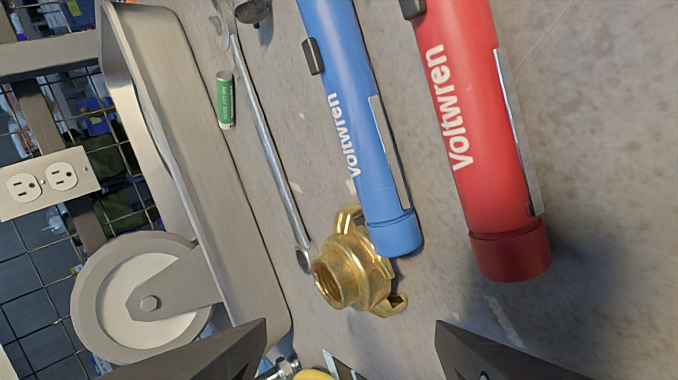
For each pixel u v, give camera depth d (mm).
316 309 291
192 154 303
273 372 368
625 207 91
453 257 146
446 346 124
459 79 95
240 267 320
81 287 342
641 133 83
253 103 236
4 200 461
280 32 191
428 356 185
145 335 371
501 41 101
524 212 99
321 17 133
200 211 304
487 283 136
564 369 89
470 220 107
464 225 135
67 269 5983
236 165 326
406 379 212
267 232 322
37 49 482
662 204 84
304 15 137
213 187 312
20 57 474
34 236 5799
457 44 93
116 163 2077
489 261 105
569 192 100
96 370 6139
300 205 246
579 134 93
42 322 5830
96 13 317
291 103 207
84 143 2015
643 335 98
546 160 102
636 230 91
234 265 317
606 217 95
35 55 481
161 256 376
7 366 452
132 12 287
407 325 191
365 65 138
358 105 137
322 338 303
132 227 2348
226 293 303
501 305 134
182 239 386
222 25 231
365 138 139
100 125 4075
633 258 93
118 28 272
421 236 151
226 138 322
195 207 302
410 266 171
